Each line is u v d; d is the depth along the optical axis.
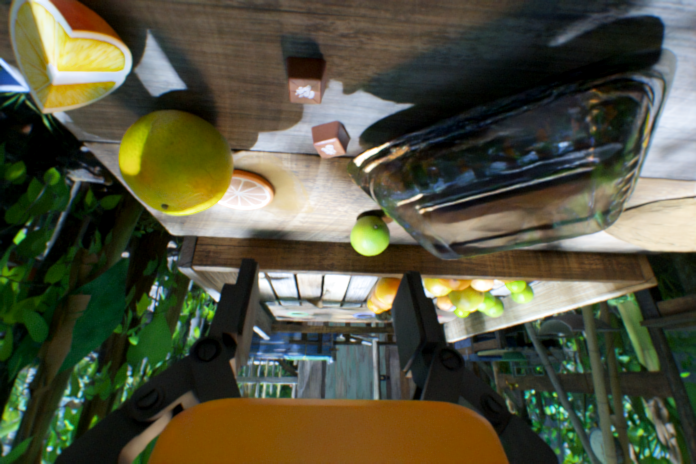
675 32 0.193
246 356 0.134
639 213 0.393
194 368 0.106
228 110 0.256
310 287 0.858
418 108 0.253
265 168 0.327
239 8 0.184
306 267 0.485
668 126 0.267
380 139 0.287
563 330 2.345
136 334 2.206
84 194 1.805
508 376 3.604
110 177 1.796
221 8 0.184
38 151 1.344
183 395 0.105
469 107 0.252
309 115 0.261
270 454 0.080
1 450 1.183
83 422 1.860
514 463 0.107
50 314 1.291
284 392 7.217
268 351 2.964
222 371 0.107
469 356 3.420
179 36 0.199
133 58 0.213
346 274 0.495
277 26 0.194
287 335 3.044
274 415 0.087
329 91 0.239
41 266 1.596
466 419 0.095
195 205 0.241
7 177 1.150
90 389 1.855
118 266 1.503
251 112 0.258
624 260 0.545
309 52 0.210
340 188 0.363
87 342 1.506
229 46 0.206
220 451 0.079
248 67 0.220
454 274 0.503
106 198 1.715
